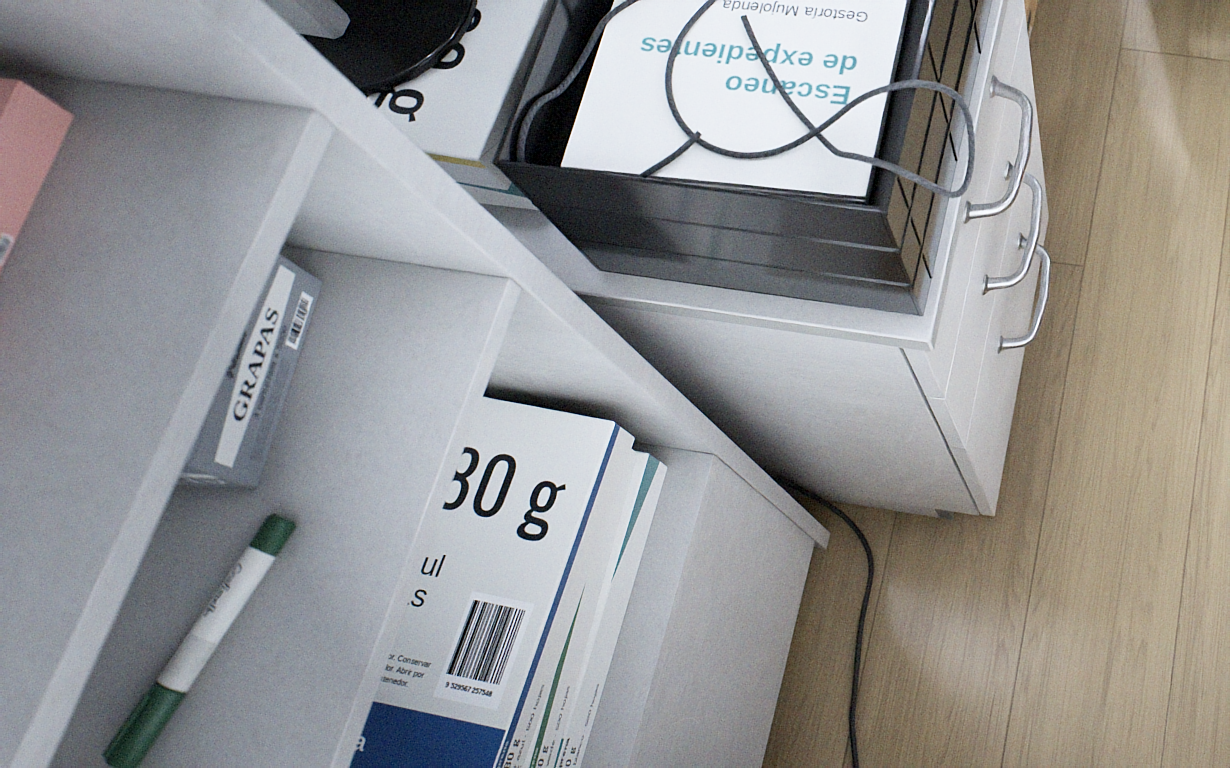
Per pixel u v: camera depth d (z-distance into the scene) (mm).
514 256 812
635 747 1127
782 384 1204
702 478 1220
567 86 901
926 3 947
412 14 973
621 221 896
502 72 964
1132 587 1668
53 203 599
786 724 1609
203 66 591
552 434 1076
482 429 1080
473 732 980
